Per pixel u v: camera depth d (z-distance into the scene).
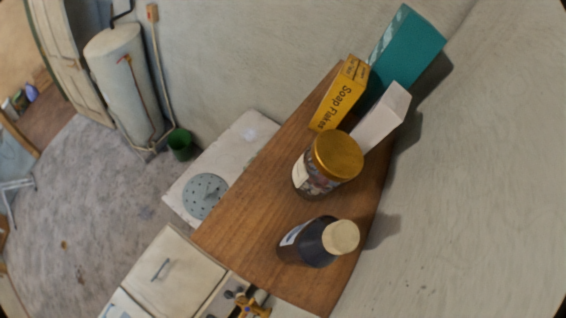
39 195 1.003
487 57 0.169
